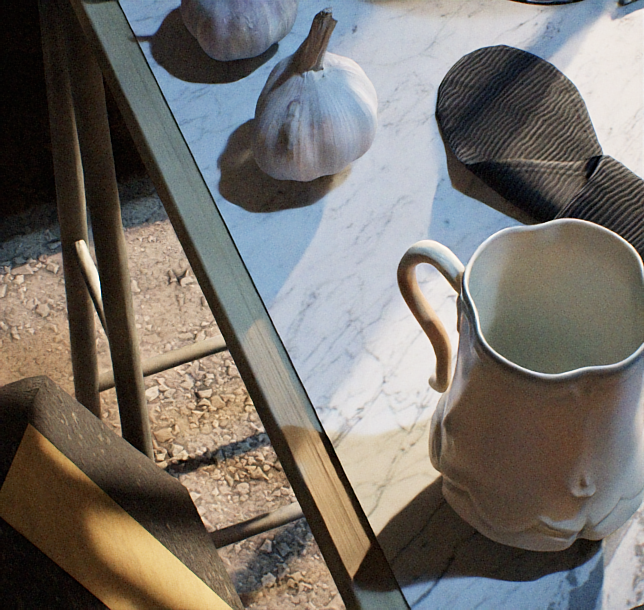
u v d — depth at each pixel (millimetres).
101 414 1662
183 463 1732
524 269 681
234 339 765
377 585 687
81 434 1308
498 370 634
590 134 832
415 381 747
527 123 836
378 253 791
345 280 781
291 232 798
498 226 801
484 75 857
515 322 705
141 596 1277
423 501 710
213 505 1702
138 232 1917
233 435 1753
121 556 1275
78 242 1453
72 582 1185
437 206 808
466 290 649
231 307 773
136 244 1906
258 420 1764
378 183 817
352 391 744
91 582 1210
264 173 821
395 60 868
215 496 1708
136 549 1306
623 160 827
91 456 1307
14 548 1130
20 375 1797
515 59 864
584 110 843
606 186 794
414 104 849
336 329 764
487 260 666
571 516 671
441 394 743
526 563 693
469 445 671
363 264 787
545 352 724
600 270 676
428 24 884
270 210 806
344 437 729
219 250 793
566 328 706
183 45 874
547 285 690
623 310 676
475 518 682
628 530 702
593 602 682
